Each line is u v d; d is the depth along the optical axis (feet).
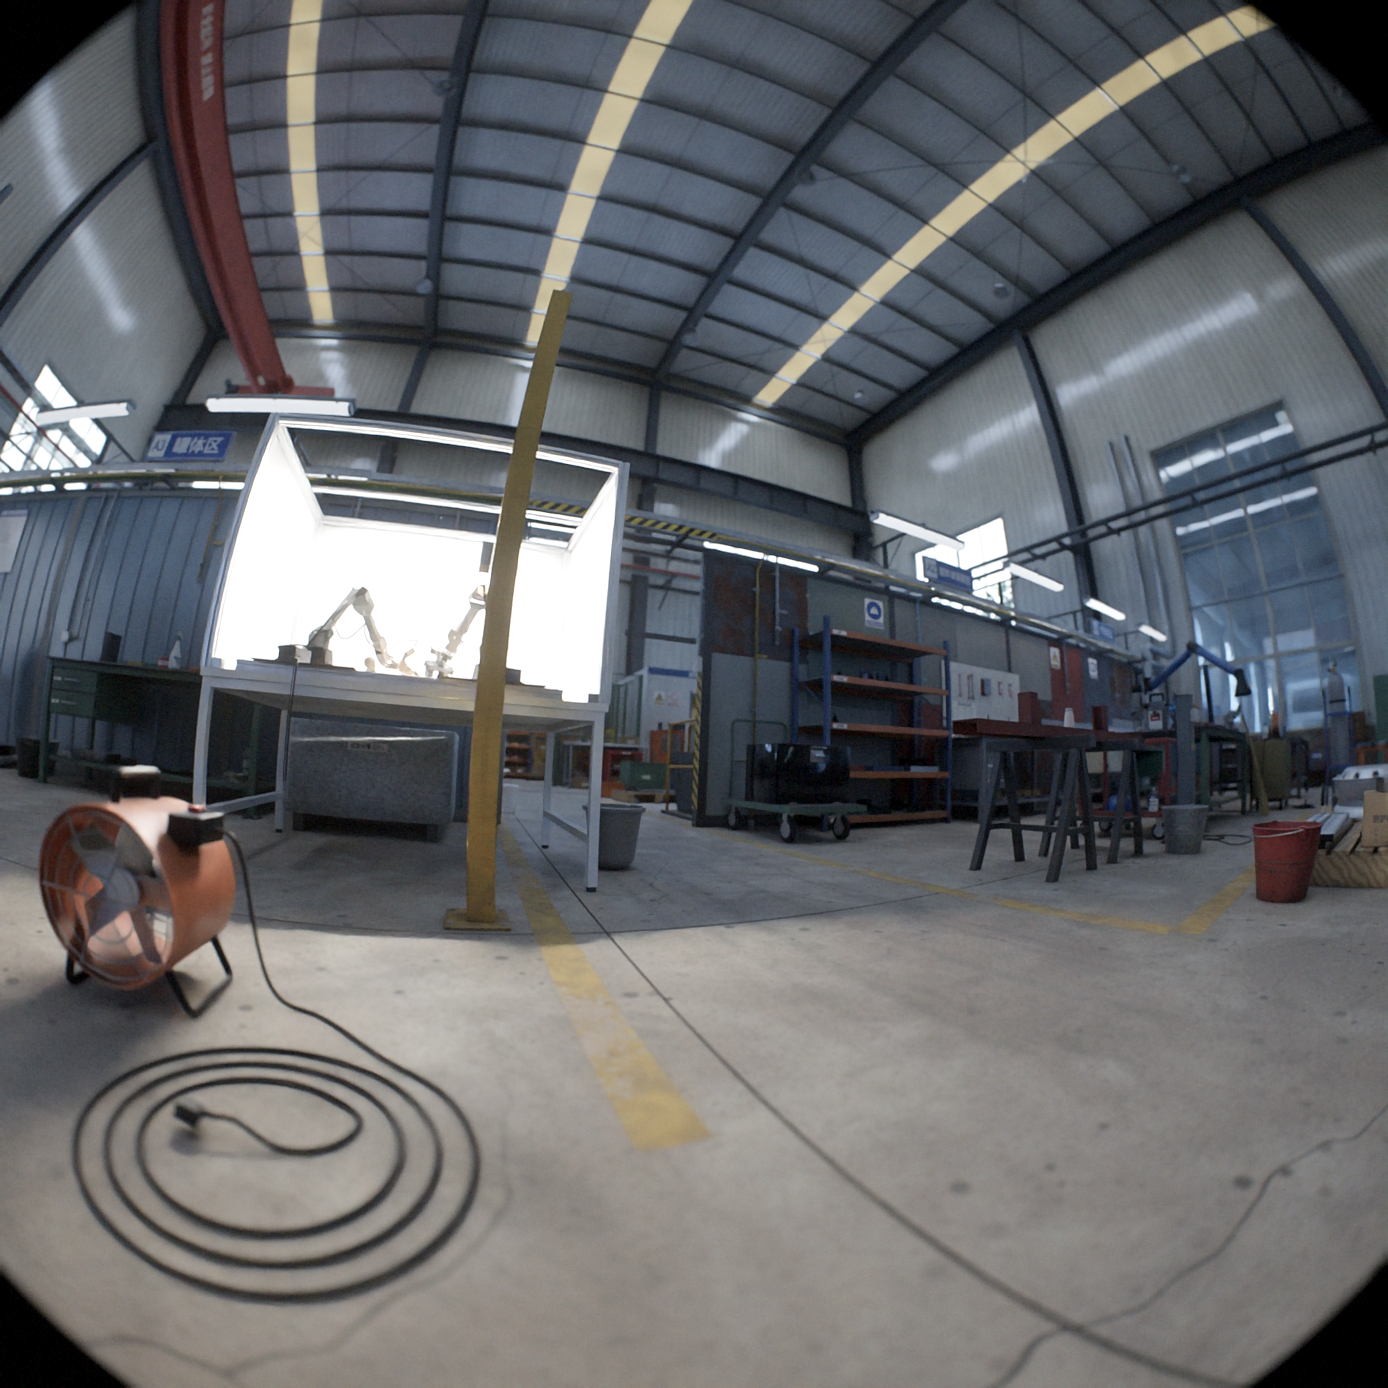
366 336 39.400
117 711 7.568
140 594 8.964
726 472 51.355
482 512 13.037
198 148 8.901
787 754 11.613
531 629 9.645
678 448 52.205
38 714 7.258
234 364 34.840
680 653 49.658
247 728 10.004
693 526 14.762
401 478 11.810
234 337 24.373
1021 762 19.513
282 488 6.085
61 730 7.637
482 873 4.512
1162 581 27.437
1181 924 3.578
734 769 14.529
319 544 8.128
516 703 6.035
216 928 2.257
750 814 14.440
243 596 5.497
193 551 9.658
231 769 9.733
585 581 8.505
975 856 7.632
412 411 42.131
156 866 2.020
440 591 9.014
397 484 11.368
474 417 44.411
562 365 47.125
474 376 44.701
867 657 16.771
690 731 18.412
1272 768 10.822
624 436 50.062
